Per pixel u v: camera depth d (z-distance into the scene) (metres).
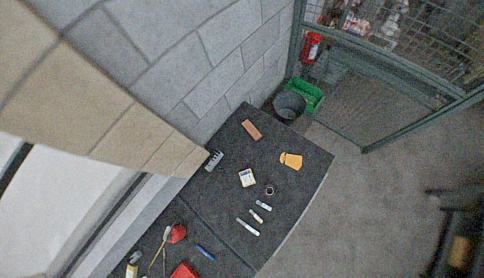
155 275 0.609
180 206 0.780
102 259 0.504
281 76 1.459
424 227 1.032
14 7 0.098
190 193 0.807
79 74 0.216
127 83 0.380
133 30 0.320
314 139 1.785
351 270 1.060
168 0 0.342
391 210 1.223
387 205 1.258
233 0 0.509
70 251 0.491
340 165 1.580
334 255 1.170
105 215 0.568
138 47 0.355
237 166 0.837
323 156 0.773
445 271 0.690
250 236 0.656
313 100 1.357
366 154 1.564
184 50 0.477
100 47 0.280
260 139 0.888
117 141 0.353
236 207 0.735
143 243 0.701
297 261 1.218
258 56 0.892
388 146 1.538
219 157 0.847
